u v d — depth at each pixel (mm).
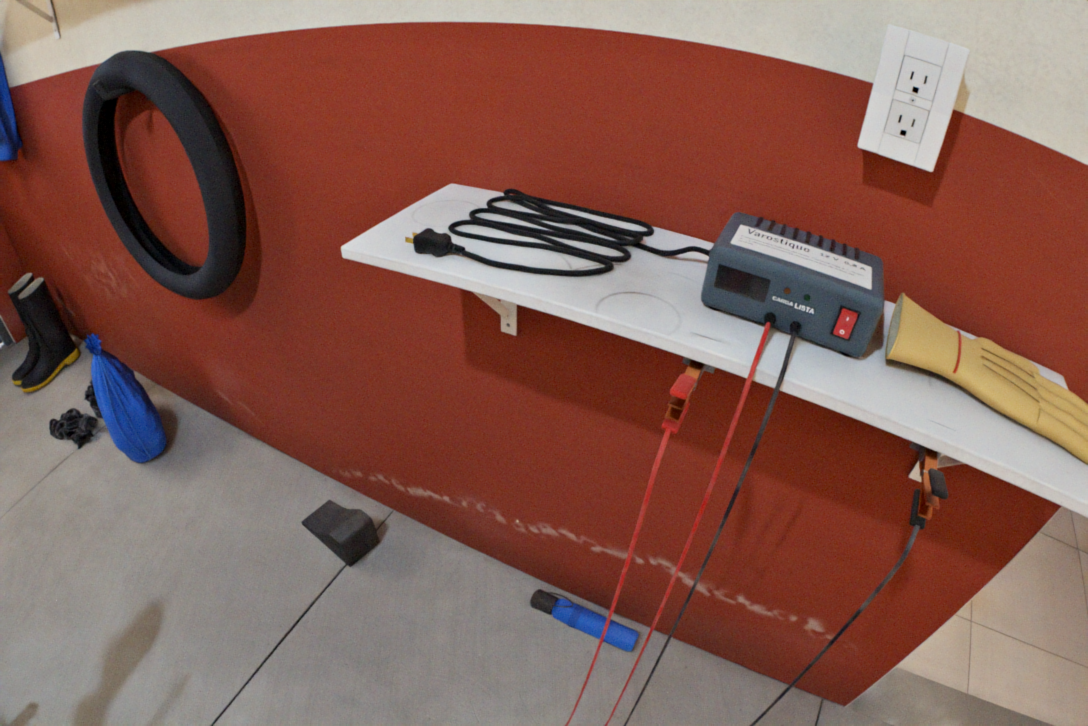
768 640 1053
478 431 1064
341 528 1286
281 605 1248
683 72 505
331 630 1211
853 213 514
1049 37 300
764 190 549
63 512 1404
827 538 814
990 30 328
